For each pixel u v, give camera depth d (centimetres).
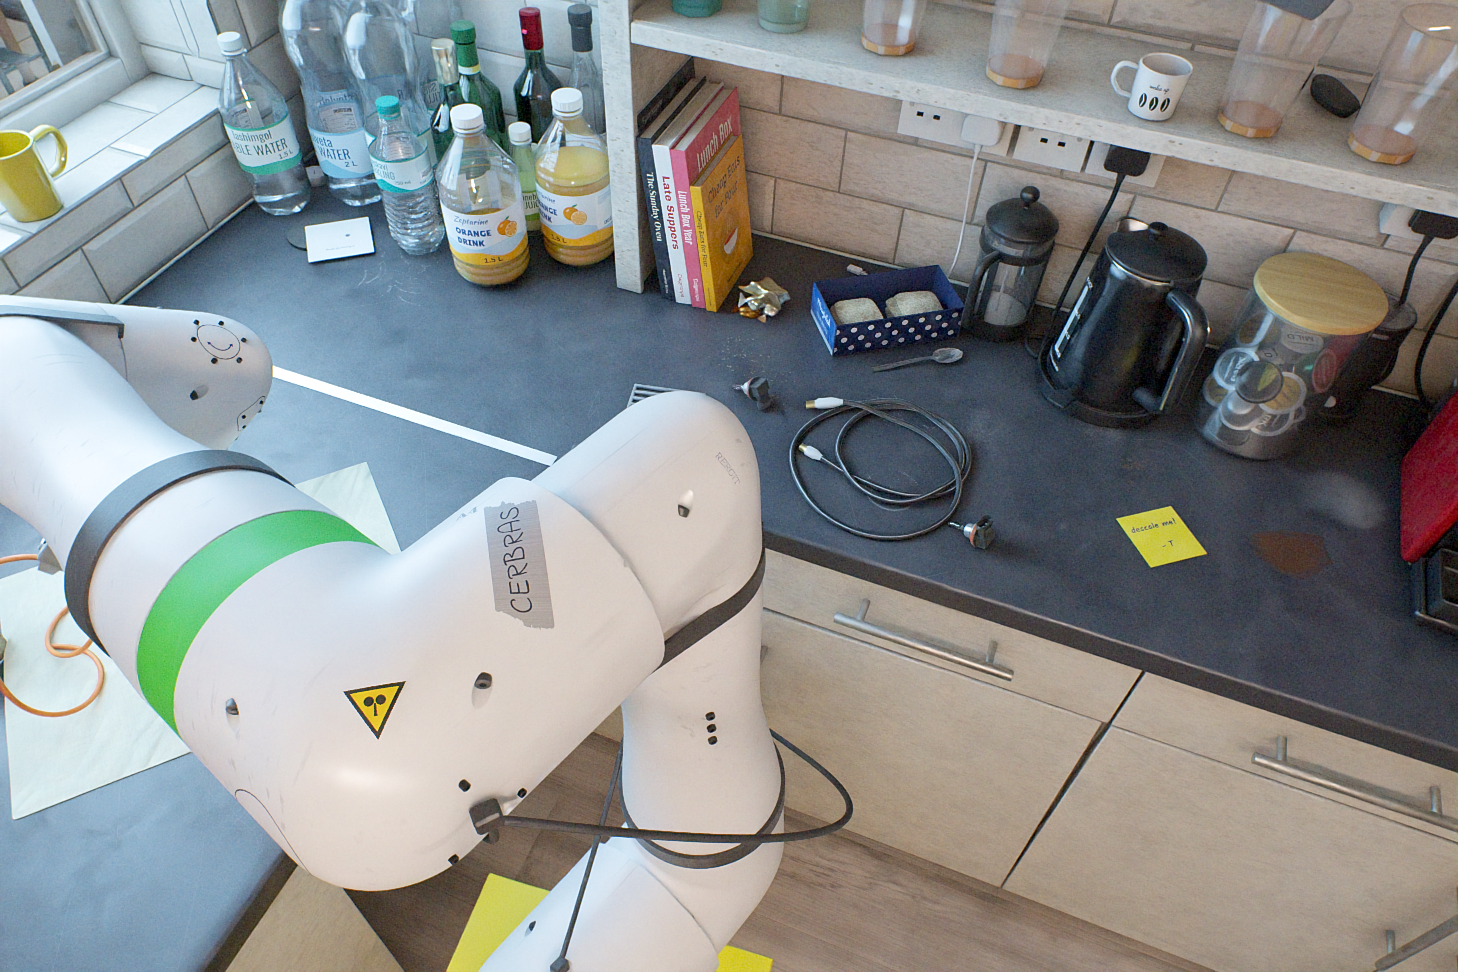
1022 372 137.3
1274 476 125.6
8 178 122.3
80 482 50.3
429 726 39.3
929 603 119.3
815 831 51.6
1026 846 154.9
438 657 40.4
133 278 142.5
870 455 126.1
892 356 138.7
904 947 173.9
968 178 137.7
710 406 51.7
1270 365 121.5
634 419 51.2
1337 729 105.4
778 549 119.6
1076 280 142.6
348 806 38.2
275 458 122.9
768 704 151.3
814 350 139.1
